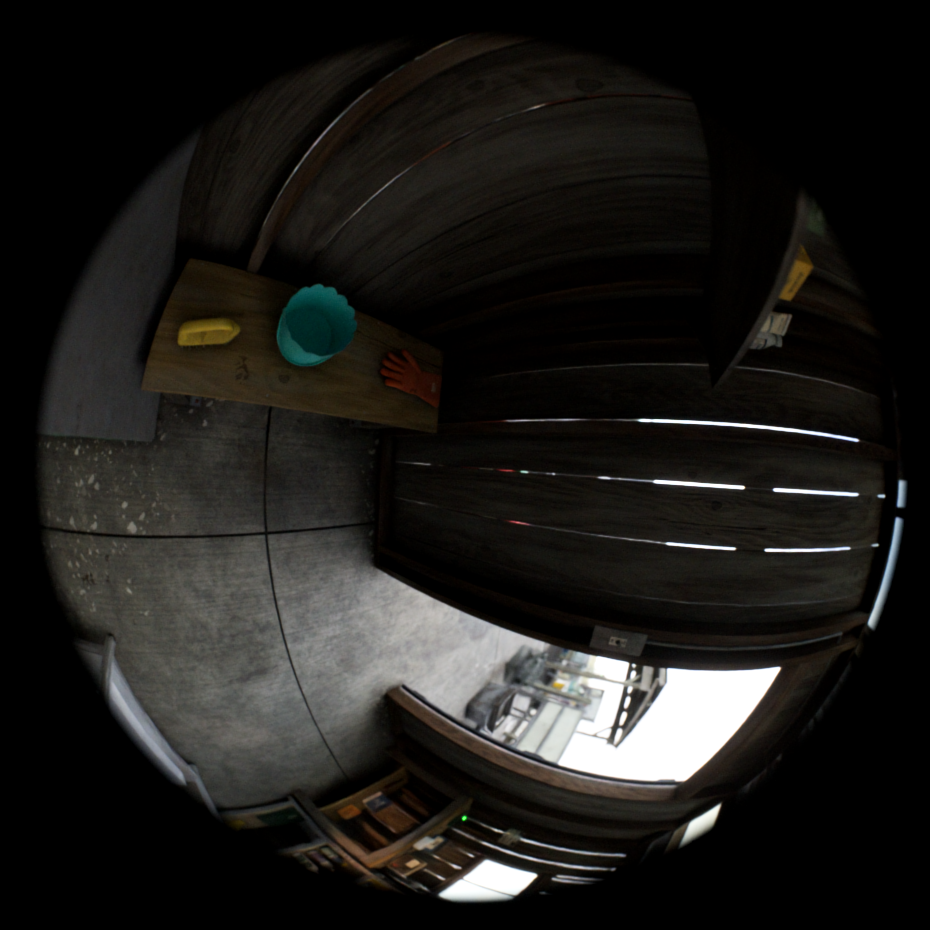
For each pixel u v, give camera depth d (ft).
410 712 3.842
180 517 1.785
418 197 1.130
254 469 2.672
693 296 1.552
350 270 1.903
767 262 0.291
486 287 2.228
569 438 2.779
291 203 0.763
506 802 2.232
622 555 2.354
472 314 2.350
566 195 1.004
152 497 1.452
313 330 1.884
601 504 2.537
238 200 0.633
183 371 1.028
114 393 0.459
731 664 1.150
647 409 2.269
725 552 1.670
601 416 2.569
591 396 2.635
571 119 0.386
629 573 2.285
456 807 2.243
